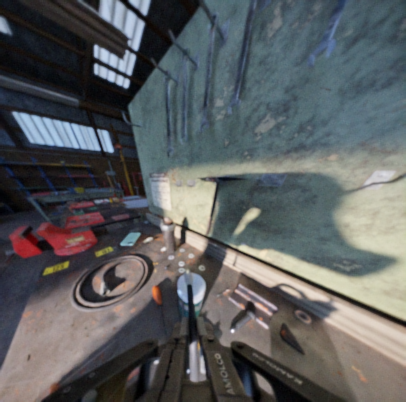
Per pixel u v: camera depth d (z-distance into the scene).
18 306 0.956
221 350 0.068
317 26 0.166
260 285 0.389
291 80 0.200
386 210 0.183
